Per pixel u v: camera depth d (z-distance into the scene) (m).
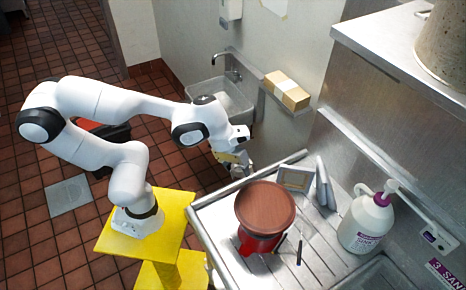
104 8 2.749
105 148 0.969
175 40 2.743
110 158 0.999
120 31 2.961
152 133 2.799
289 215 1.048
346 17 1.055
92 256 2.016
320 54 1.237
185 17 2.336
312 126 1.405
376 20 0.721
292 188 1.353
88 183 2.410
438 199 1.005
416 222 1.081
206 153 2.654
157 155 2.621
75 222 2.178
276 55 1.501
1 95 3.103
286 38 1.386
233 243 1.191
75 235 2.112
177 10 2.426
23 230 2.128
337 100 1.246
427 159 0.986
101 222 2.186
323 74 1.265
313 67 1.302
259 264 1.139
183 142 0.907
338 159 1.331
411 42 0.654
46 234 2.111
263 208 1.064
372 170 1.176
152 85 3.280
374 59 0.630
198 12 2.099
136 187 0.992
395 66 0.595
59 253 2.024
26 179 2.419
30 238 2.088
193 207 1.265
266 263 1.141
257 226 1.017
